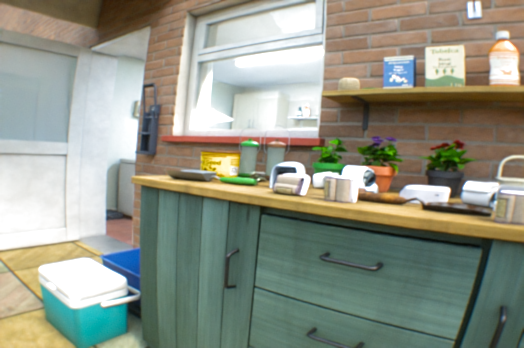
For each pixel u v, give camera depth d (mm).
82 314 1089
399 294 615
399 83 1034
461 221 540
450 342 546
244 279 847
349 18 1233
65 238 2457
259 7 1597
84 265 1352
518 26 884
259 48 1603
